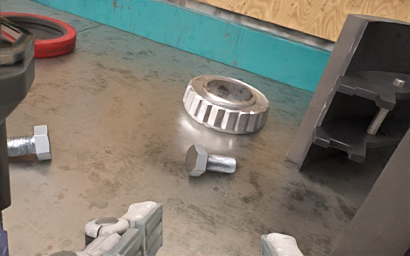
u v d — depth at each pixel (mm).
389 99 310
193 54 692
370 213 122
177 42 695
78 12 738
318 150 420
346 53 348
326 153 440
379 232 122
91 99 441
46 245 245
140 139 387
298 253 124
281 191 361
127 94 475
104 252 94
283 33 651
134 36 708
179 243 272
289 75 650
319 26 606
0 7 678
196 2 679
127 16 706
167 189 324
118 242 101
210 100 442
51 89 440
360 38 325
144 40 700
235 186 351
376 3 564
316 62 625
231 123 433
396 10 559
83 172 319
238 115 433
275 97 589
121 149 363
